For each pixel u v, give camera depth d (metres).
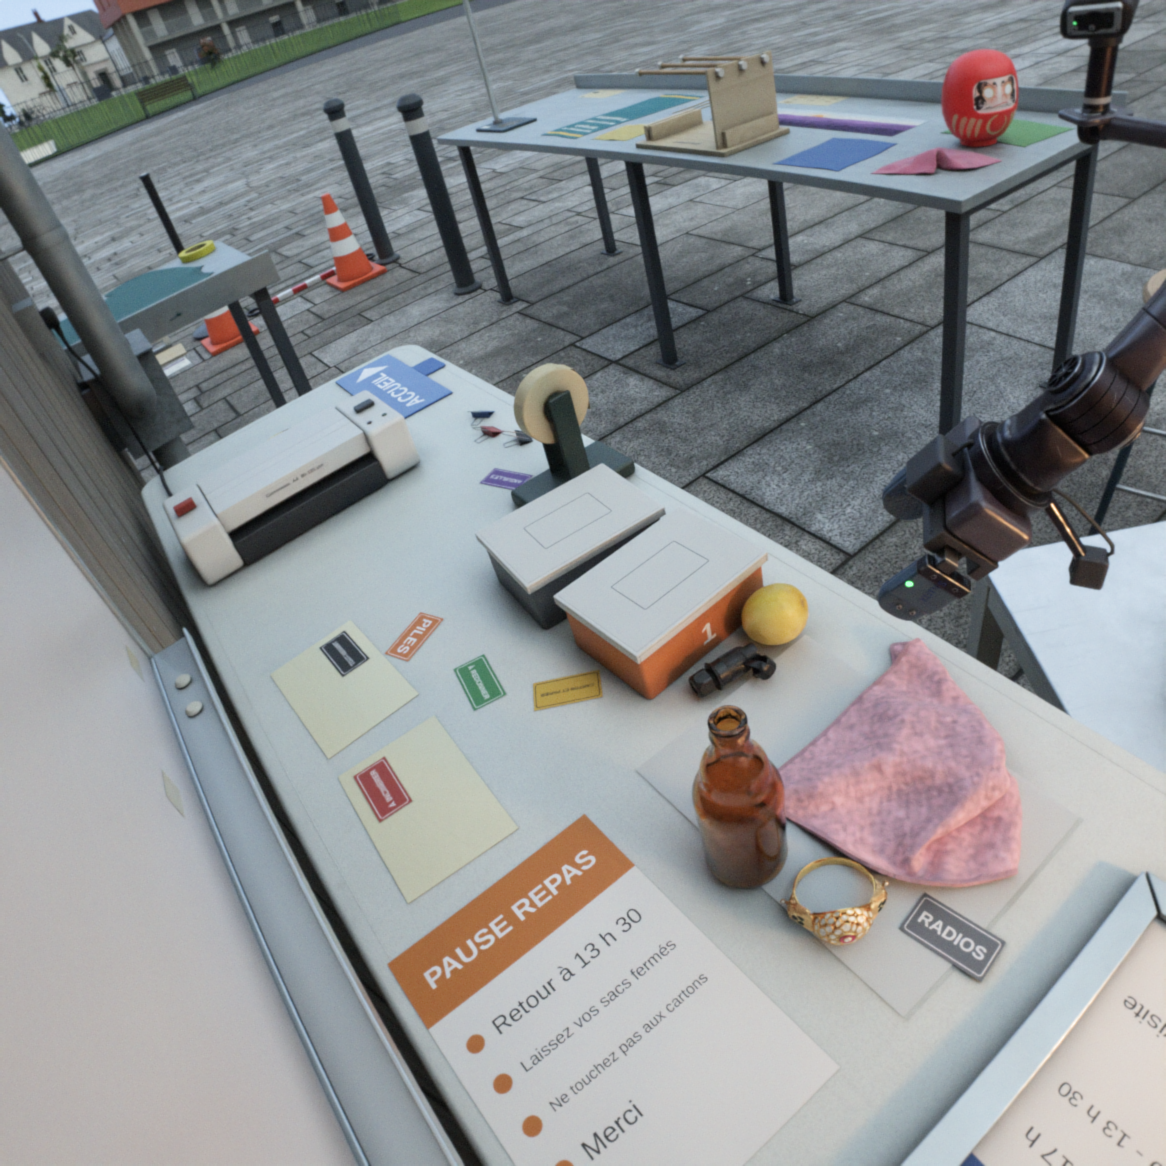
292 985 0.415
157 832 0.394
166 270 2.466
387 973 0.628
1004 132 1.813
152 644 0.795
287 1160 0.276
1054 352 2.218
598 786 0.728
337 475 1.156
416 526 1.095
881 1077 0.498
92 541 0.795
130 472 1.801
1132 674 0.775
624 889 0.646
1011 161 1.644
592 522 0.897
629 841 0.679
